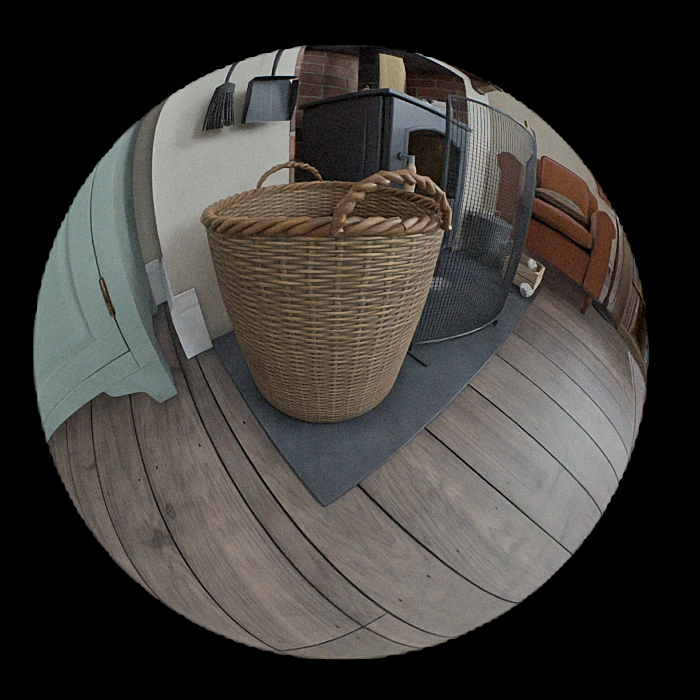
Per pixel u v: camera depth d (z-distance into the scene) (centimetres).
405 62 39.5
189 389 47.7
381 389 40.9
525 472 34.7
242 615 16.7
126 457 32.9
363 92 35.6
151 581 14.5
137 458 33.5
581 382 50.5
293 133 38.7
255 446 39.5
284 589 22.3
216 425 41.7
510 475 34.8
